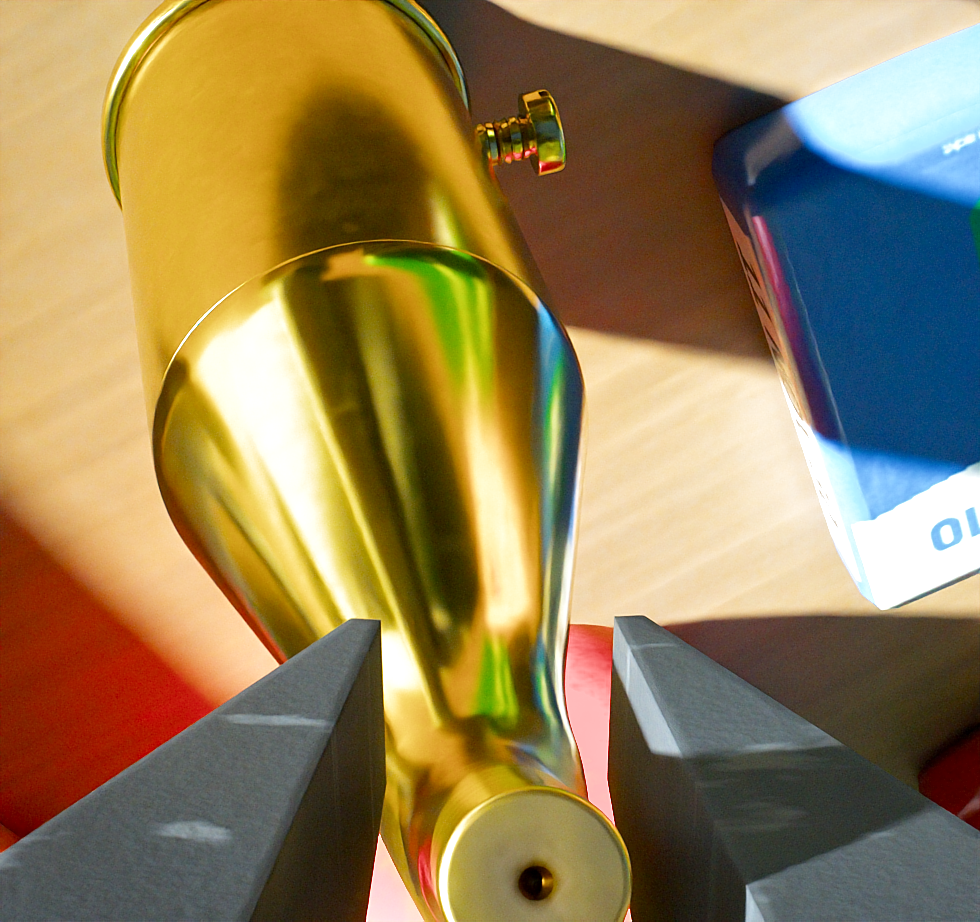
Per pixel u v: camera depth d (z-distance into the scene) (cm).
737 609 22.1
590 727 18.2
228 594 12.1
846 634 22.9
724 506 21.1
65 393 17.7
